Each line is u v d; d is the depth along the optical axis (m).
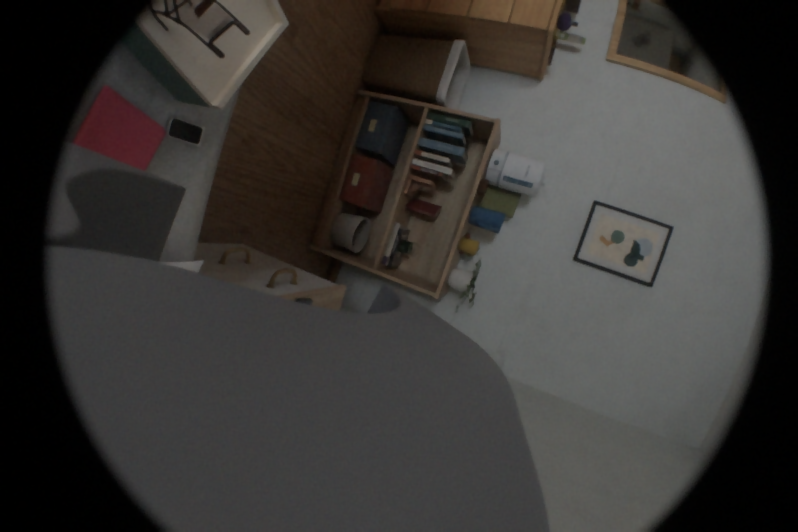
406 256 1.935
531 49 1.472
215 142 0.465
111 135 0.310
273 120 1.244
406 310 0.059
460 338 0.063
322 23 1.272
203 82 0.333
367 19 1.535
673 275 1.538
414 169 1.658
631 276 1.592
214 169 0.490
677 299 1.533
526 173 1.505
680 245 1.525
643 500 0.948
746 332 1.410
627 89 1.578
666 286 1.550
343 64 1.509
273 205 1.423
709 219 1.474
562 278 1.707
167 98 0.368
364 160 1.718
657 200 1.555
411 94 1.637
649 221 1.553
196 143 0.427
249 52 0.372
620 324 1.622
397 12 1.522
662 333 1.557
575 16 1.638
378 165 1.703
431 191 1.882
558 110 1.690
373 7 1.538
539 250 1.739
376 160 1.693
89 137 0.286
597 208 1.636
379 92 1.780
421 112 1.684
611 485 1.014
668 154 1.529
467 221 1.608
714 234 1.468
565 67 1.670
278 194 1.428
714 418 1.457
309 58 1.289
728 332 1.446
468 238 1.622
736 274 1.432
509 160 1.531
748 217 1.401
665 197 1.542
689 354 1.514
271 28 0.386
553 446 1.191
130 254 0.063
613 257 1.617
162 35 0.267
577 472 1.052
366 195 1.718
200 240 1.120
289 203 1.520
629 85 1.573
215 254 0.878
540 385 1.748
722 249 1.456
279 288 0.787
